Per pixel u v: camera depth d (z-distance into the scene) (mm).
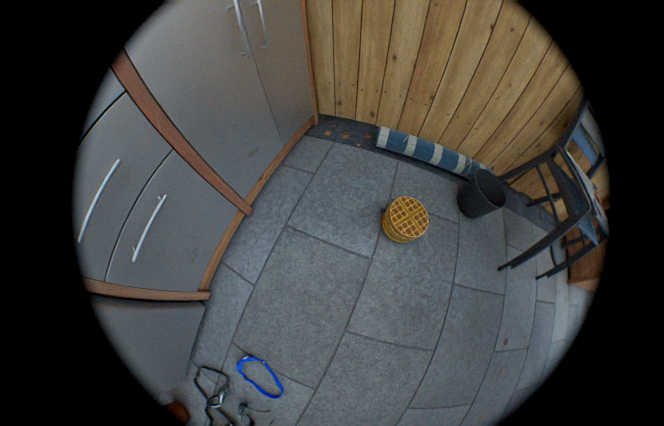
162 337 195
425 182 752
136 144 143
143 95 114
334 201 699
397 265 566
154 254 236
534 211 658
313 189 730
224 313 454
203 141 327
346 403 297
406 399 288
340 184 742
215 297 481
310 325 462
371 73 618
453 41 322
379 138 767
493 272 512
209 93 273
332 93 800
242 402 250
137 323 125
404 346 415
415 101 659
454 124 656
